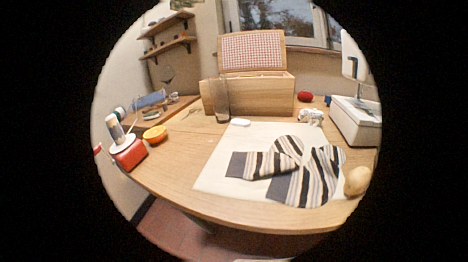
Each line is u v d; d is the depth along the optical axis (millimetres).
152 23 509
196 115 459
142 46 667
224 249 521
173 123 420
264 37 441
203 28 558
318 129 290
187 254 462
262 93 356
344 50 197
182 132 355
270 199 153
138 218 614
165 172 217
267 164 191
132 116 591
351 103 238
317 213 118
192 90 783
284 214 131
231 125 359
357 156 180
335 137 251
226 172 208
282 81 323
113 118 192
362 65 144
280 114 374
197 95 752
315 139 257
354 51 155
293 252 428
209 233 597
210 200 163
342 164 175
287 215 128
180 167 229
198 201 162
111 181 491
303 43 544
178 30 587
